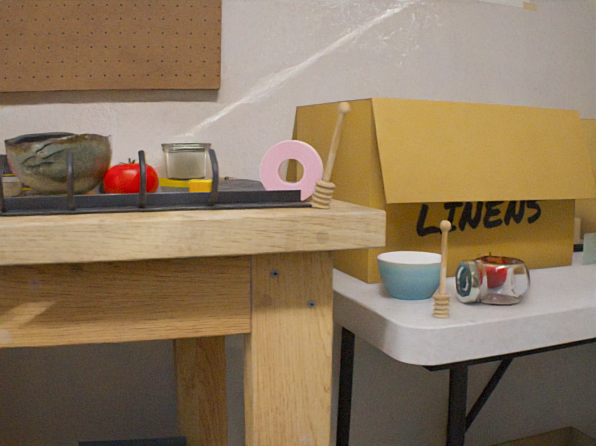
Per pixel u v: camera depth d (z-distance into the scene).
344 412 1.263
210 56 1.215
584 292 0.890
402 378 1.455
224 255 0.650
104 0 1.138
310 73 1.308
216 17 1.209
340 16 1.314
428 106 0.957
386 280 0.871
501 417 1.564
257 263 0.703
